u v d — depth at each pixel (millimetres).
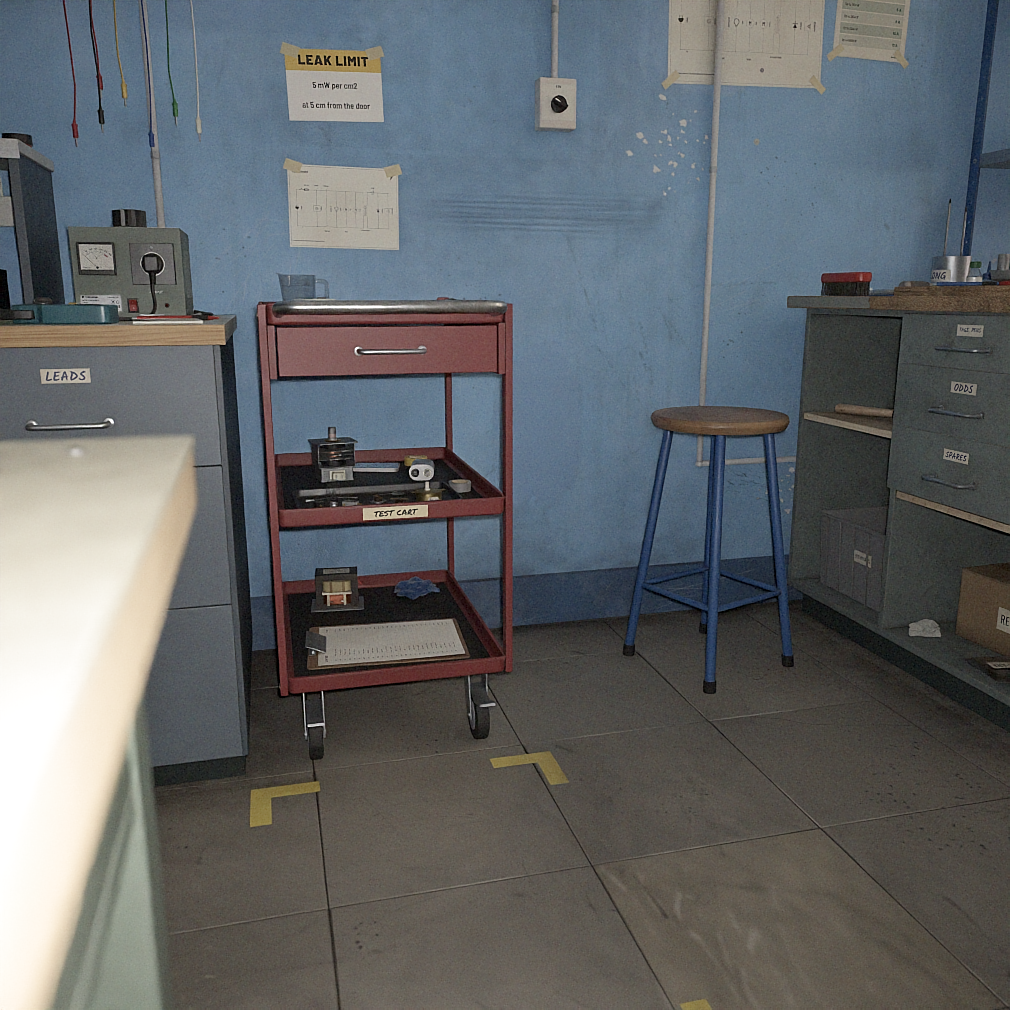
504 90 2140
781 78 2302
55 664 167
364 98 2065
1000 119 2482
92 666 176
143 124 1967
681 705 1974
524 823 1533
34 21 1877
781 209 2379
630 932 1275
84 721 171
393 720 1904
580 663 2196
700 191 2313
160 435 1465
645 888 1365
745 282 2397
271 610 2267
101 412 1435
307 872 1404
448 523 2269
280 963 1214
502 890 1361
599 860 1433
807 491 2469
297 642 1908
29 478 335
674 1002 1147
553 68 2139
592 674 2133
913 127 2423
